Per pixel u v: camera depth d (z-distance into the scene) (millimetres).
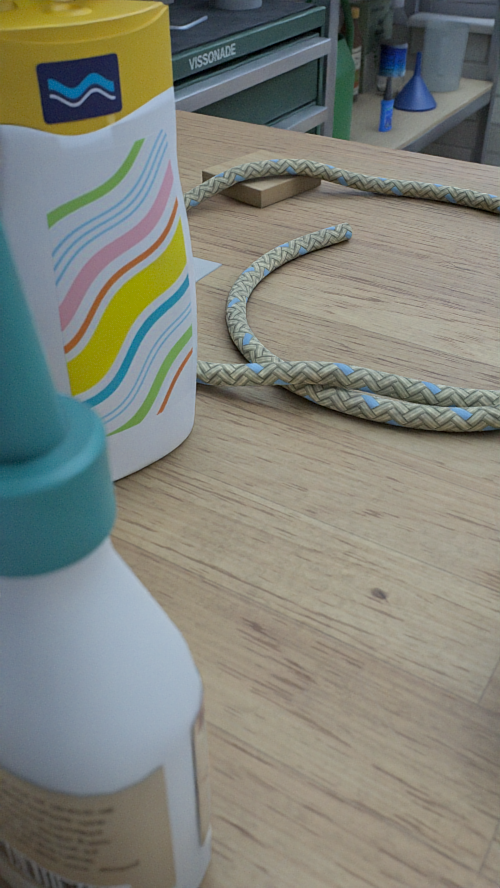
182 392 312
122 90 241
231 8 1266
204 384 367
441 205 532
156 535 290
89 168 245
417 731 228
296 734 227
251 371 349
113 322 272
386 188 541
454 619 259
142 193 260
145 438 308
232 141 638
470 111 2150
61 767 147
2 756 152
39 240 249
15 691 145
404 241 488
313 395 349
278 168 532
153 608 157
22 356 119
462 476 315
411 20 2316
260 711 233
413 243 485
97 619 144
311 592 268
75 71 229
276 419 345
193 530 292
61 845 161
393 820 208
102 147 244
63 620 140
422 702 235
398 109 2045
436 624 258
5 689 145
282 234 497
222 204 536
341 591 269
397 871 198
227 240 490
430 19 2291
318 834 205
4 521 124
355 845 203
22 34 220
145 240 267
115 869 164
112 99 240
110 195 252
